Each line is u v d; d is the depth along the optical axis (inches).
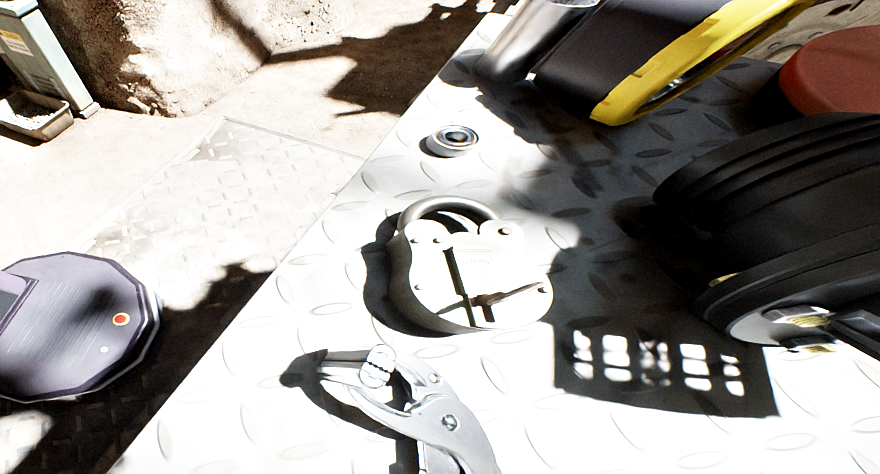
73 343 29.17
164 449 4.88
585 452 4.59
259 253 43.33
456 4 66.37
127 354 28.62
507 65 7.55
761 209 4.26
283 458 4.73
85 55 50.81
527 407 4.87
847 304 3.63
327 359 4.92
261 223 45.39
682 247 5.85
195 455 4.82
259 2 55.83
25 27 41.76
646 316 5.36
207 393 5.19
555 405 4.87
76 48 50.29
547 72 6.89
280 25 60.36
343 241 6.26
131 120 56.21
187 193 48.43
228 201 47.45
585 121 7.28
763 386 4.84
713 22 5.02
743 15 4.81
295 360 5.34
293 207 46.41
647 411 4.77
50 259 33.18
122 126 55.68
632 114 6.51
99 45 48.13
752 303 3.97
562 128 7.23
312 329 5.55
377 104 54.87
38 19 42.24
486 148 7.09
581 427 4.73
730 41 5.03
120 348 28.81
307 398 5.08
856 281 3.26
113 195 49.29
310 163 49.80
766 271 3.79
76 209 48.48
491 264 4.86
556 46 6.78
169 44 48.24
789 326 4.27
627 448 4.59
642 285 5.59
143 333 29.73
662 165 6.66
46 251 45.50
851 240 3.25
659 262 5.76
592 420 4.76
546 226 6.18
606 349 5.17
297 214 45.85
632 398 4.86
